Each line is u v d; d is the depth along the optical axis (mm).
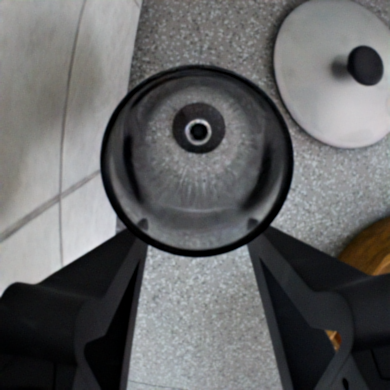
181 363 348
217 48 279
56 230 160
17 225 114
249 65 281
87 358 77
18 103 104
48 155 141
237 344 339
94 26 168
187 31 277
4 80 90
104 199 260
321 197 302
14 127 104
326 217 306
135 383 360
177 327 335
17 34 90
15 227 112
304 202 304
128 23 243
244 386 356
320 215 306
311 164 296
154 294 327
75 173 183
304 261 82
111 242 95
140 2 265
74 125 171
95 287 69
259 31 274
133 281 99
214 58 281
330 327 57
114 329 85
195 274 321
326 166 296
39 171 133
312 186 300
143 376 356
